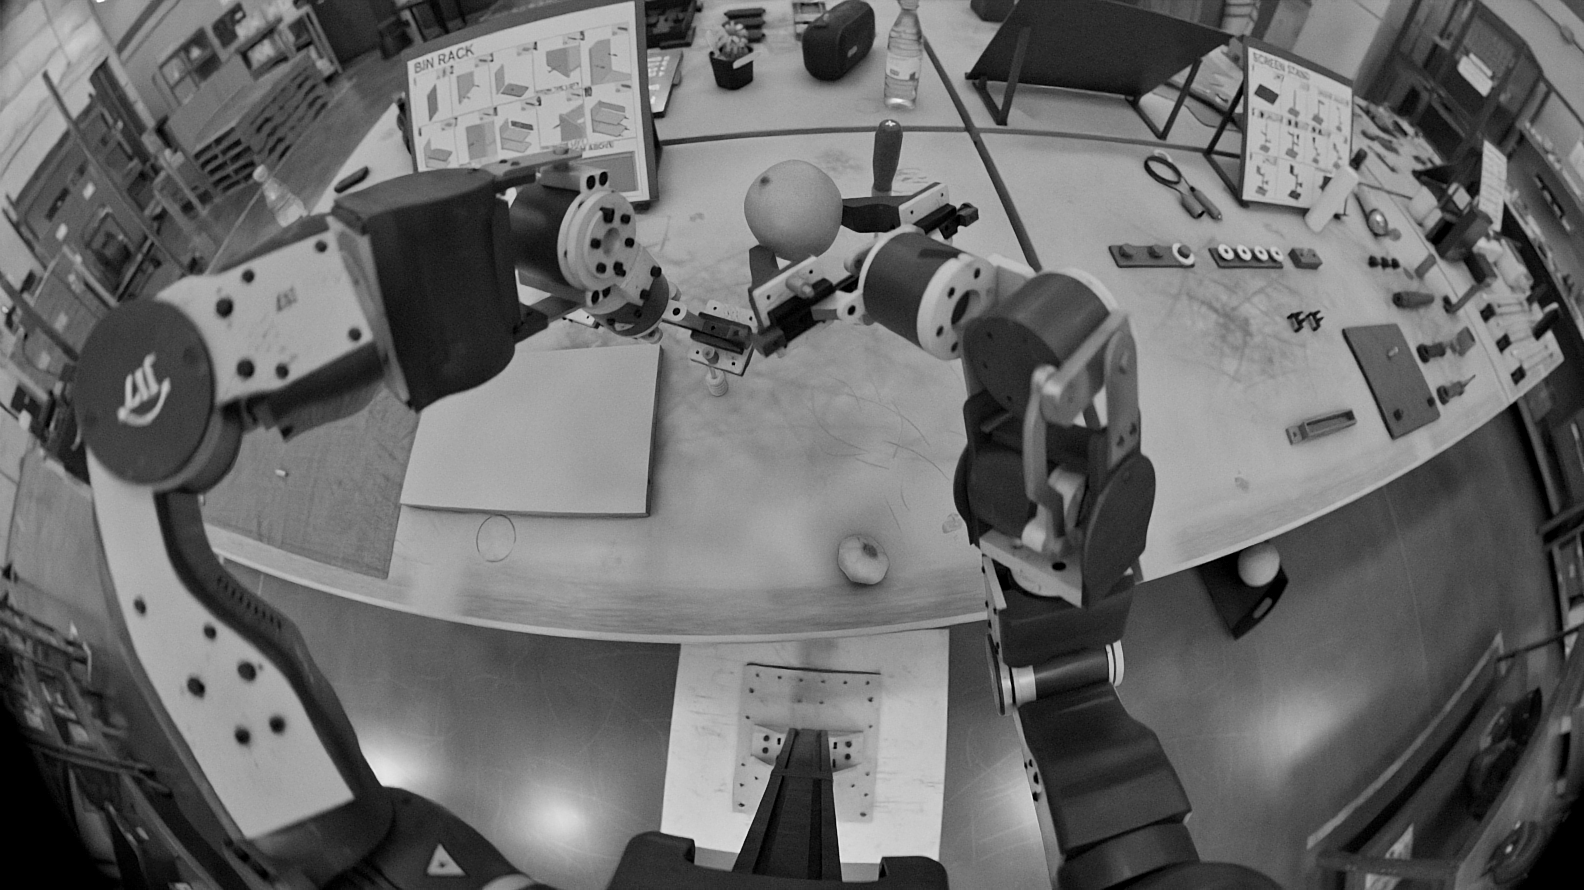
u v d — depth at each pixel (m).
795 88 0.919
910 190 0.744
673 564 0.457
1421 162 1.068
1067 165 0.792
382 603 0.407
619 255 0.261
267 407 0.110
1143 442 0.515
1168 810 0.126
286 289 0.111
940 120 0.856
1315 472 0.472
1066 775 0.169
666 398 0.557
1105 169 0.792
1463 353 0.552
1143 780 0.147
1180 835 0.116
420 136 0.646
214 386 0.084
